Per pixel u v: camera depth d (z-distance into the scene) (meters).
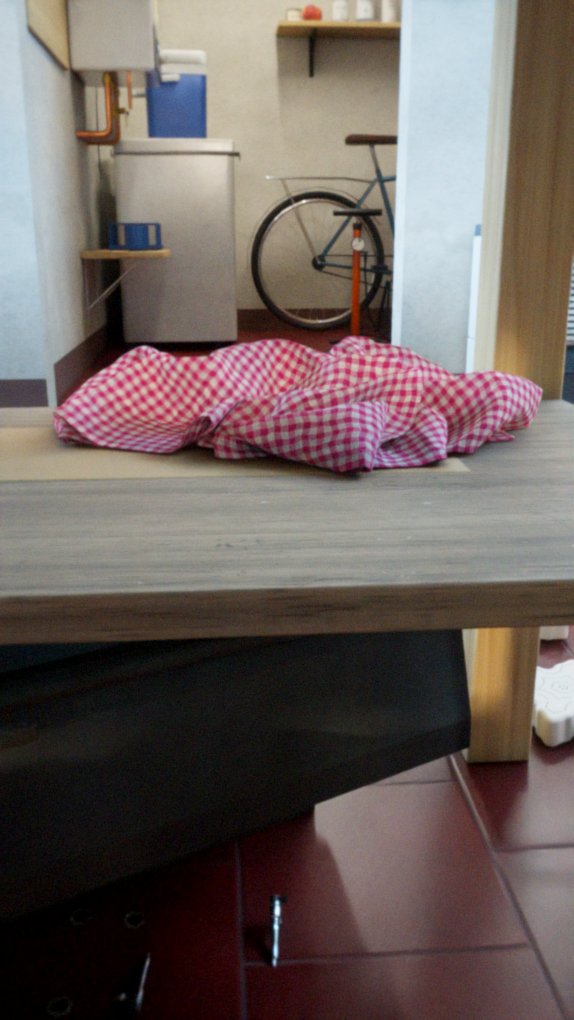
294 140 4.520
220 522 0.420
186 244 3.762
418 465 0.518
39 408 0.702
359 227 4.018
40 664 0.795
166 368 0.605
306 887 0.679
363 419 0.518
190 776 0.484
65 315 2.902
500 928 0.638
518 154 0.680
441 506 0.445
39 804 0.443
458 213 2.356
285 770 0.514
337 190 4.336
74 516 0.429
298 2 4.338
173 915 0.651
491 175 0.718
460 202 2.348
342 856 0.712
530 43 0.658
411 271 2.391
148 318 3.839
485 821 0.755
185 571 0.358
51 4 2.695
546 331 0.722
